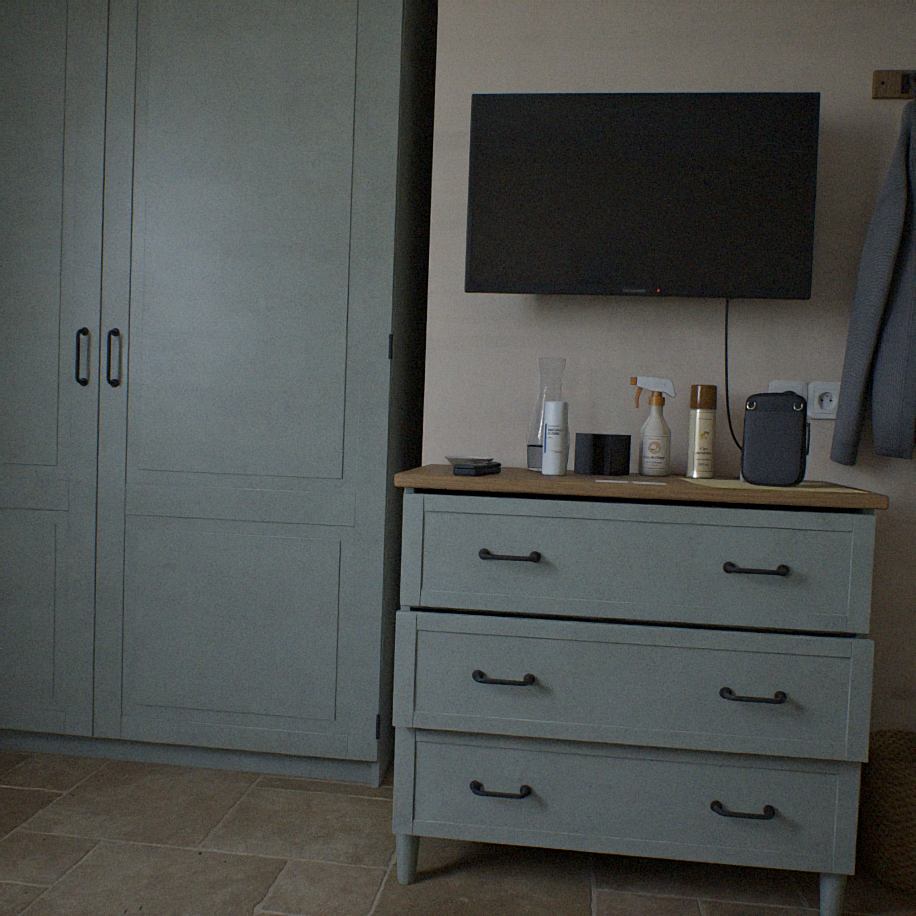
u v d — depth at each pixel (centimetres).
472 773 177.8
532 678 171.3
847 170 205.2
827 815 169.6
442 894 180.1
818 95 191.3
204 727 233.4
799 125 191.9
